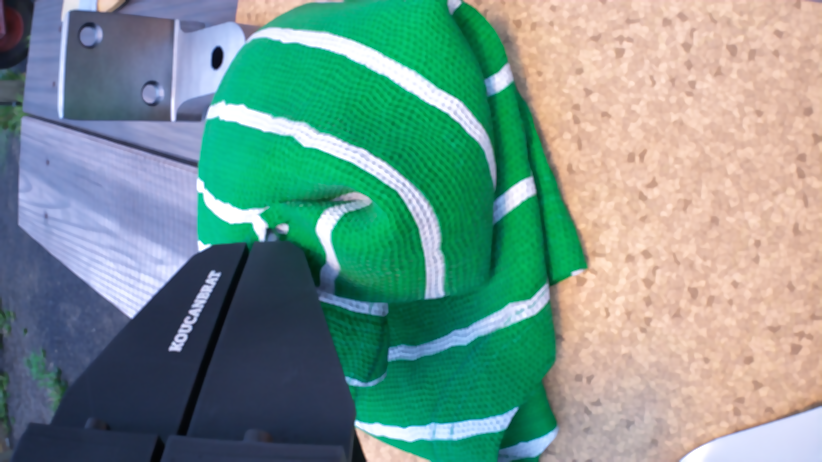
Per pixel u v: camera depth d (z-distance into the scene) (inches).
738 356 5.97
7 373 125.14
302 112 6.56
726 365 6.06
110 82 9.75
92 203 15.16
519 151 6.75
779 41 5.38
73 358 91.34
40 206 18.11
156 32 10.35
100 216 14.87
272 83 7.09
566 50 6.89
